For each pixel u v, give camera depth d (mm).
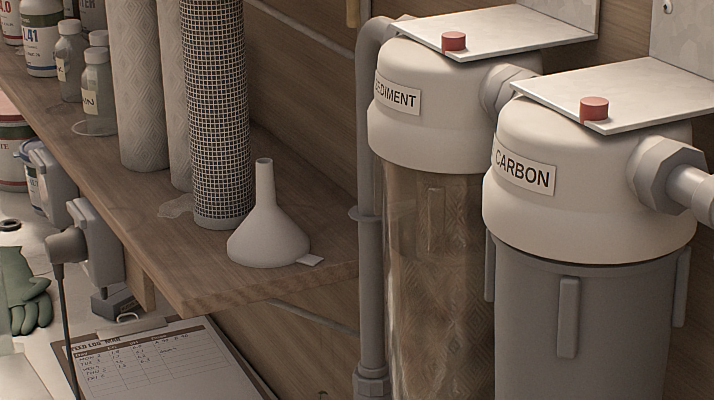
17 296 1911
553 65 958
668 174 709
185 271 1182
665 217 744
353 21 1017
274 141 1491
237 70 1210
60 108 1613
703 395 873
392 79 883
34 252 2083
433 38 893
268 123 1524
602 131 722
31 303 1892
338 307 1438
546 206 745
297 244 1198
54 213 1546
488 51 862
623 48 878
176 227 1273
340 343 1454
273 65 1472
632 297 767
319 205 1317
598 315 768
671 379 902
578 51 926
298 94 1421
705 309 853
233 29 1192
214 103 1211
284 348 1631
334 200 1328
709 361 860
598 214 736
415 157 880
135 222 1286
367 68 1038
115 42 1355
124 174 1405
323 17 1319
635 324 776
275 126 1505
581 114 736
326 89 1349
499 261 806
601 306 765
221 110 1215
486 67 861
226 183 1245
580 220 737
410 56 881
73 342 1801
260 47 1498
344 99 1312
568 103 761
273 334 1659
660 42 831
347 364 1447
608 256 741
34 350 1789
